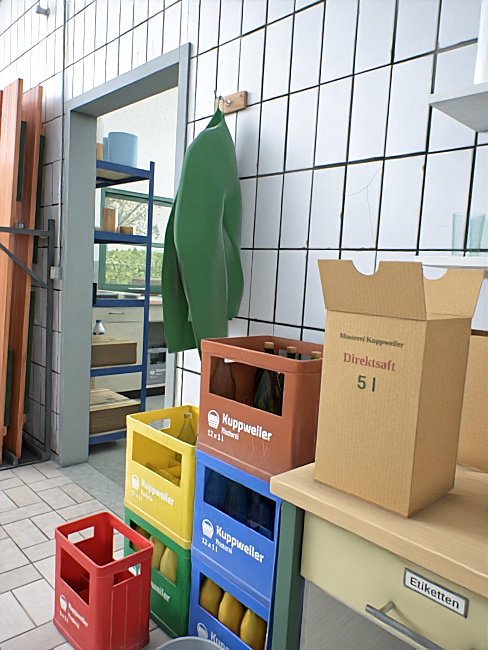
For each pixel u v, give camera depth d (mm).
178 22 2050
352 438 841
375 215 1415
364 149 1434
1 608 1751
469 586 650
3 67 3544
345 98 1475
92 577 1475
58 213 2944
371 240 1427
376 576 798
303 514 911
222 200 1675
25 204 2982
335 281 827
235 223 1744
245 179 1793
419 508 806
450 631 712
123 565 1502
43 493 2643
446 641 716
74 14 2728
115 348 3297
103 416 3291
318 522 880
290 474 924
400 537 721
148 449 1896
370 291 788
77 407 3007
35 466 2985
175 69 2118
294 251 1635
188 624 1608
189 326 1997
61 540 1605
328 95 1519
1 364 2895
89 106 2683
